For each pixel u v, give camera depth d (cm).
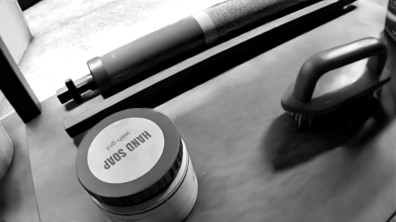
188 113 40.1
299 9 53.0
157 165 24.6
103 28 114.4
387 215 25.2
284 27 46.6
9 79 39.9
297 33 48.7
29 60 110.5
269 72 42.9
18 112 43.8
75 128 38.6
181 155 25.9
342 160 30.9
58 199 33.8
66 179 35.8
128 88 41.2
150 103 42.6
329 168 30.6
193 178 29.3
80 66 97.9
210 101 40.9
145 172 24.3
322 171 30.5
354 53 30.4
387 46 42.7
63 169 37.1
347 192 28.1
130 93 40.3
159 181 23.6
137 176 24.1
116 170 24.9
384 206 25.9
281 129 35.5
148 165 24.7
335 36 46.5
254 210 29.1
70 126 38.1
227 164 33.6
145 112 29.1
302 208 28.2
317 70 30.3
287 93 34.4
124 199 23.1
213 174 33.0
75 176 35.9
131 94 40.2
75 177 35.8
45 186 35.5
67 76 95.4
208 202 30.7
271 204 29.2
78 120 38.5
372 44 30.8
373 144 31.3
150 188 23.4
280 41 47.8
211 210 30.0
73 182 35.3
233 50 44.3
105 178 24.5
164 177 23.9
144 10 118.3
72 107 45.5
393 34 42.6
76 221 31.4
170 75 41.5
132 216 25.0
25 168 57.2
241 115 38.2
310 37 47.3
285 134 34.9
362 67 35.2
